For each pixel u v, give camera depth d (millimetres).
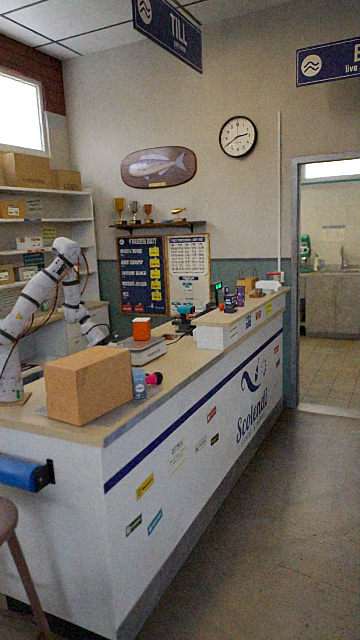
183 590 2070
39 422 1695
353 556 2231
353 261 6502
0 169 3457
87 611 1763
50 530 1765
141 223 4354
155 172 4146
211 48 3750
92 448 1585
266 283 3532
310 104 3507
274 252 3851
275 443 3403
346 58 3050
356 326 6049
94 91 4298
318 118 3501
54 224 4384
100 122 4334
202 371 2278
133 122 4185
